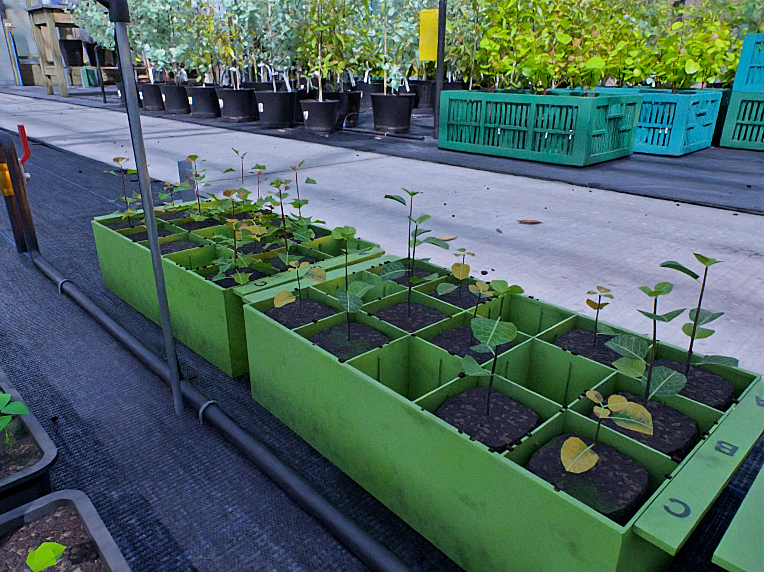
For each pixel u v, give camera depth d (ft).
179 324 2.083
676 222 3.832
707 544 1.233
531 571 1.016
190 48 10.962
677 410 1.190
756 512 0.891
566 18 9.130
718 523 1.290
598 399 0.953
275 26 10.062
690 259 3.088
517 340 1.495
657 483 1.039
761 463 1.486
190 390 1.705
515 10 8.336
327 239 2.318
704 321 1.275
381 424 1.258
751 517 0.881
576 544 0.920
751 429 1.097
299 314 1.635
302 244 2.229
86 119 10.654
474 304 1.714
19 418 1.372
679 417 1.166
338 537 1.211
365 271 1.918
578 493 0.955
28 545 1.016
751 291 2.648
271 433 1.592
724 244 3.358
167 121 10.407
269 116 9.282
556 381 1.433
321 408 1.446
